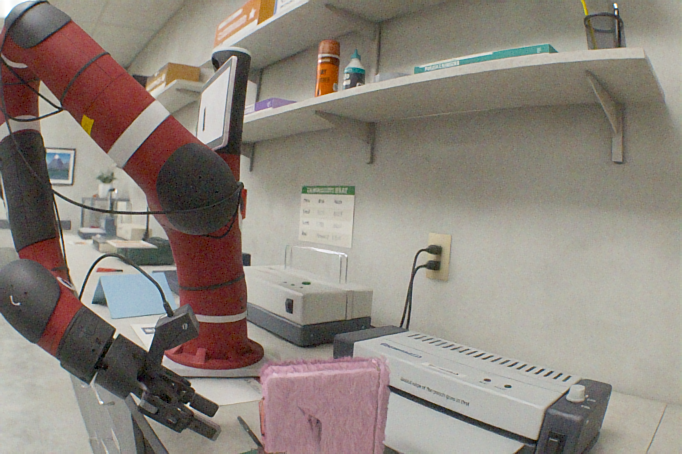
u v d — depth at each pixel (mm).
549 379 547
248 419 615
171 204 580
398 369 642
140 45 3666
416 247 1156
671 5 575
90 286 1389
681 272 624
